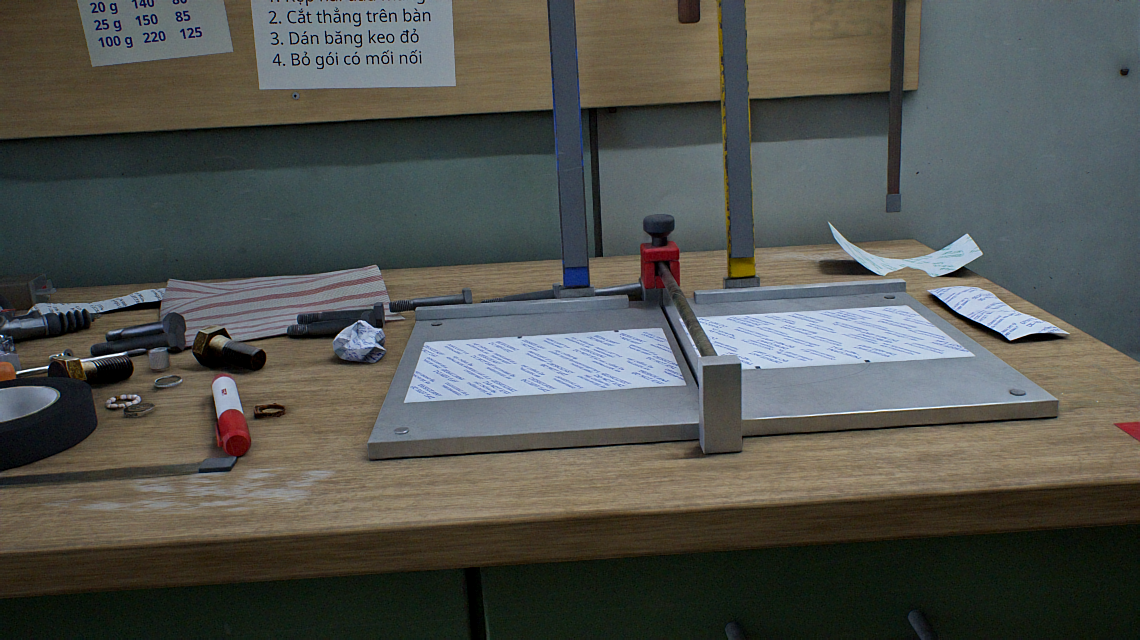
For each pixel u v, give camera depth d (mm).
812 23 1088
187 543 547
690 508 554
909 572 595
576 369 745
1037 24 1116
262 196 1132
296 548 550
